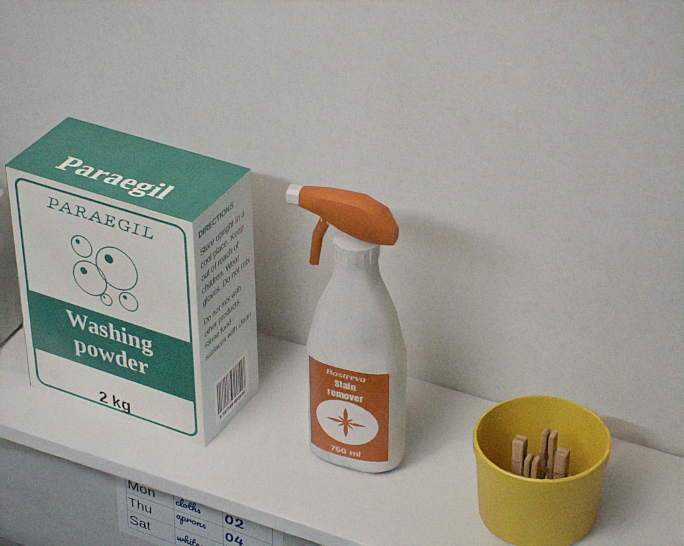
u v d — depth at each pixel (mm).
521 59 1741
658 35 1669
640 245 1784
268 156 1926
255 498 1836
